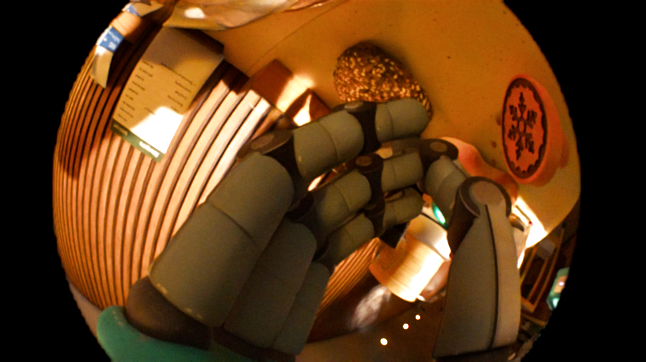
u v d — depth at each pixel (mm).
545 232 91
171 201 428
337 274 979
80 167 185
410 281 556
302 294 52
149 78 237
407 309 3304
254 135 497
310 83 284
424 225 566
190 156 421
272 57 253
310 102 309
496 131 102
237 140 477
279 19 145
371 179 60
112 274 325
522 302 515
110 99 203
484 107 95
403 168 60
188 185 458
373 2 77
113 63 152
